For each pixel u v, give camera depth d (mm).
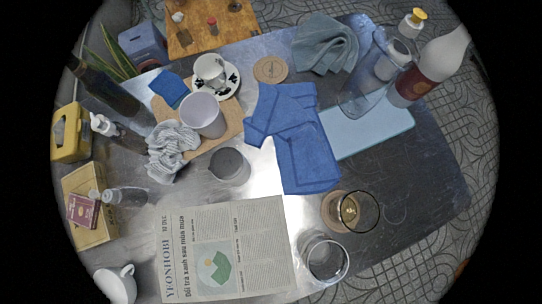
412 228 411
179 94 464
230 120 476
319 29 553
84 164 445
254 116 465
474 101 1343
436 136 471
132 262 387
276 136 462
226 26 863
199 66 454
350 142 461
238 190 433
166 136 420
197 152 454
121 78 786
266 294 372
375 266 1042
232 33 851
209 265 386
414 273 1025
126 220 412
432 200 428
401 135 471
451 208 422
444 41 301
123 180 436
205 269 384
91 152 450
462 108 1321
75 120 405
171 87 469
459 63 307
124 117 480
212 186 435
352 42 517
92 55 723
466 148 1235
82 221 351
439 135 472
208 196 429
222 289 373
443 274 1013
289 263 389
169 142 409
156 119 476
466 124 1286
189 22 873
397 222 415
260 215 414
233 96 493
